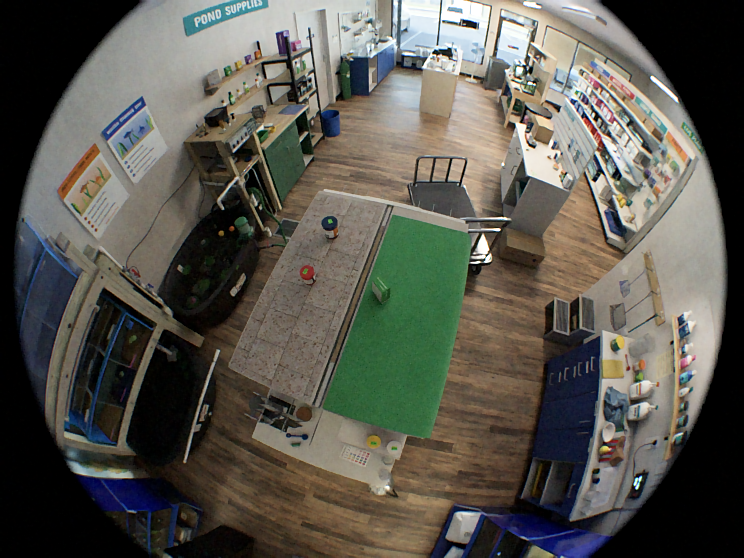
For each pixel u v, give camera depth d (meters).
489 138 3.875
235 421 1.920
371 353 1.022
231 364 0.993
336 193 1.447
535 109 2.780
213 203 2.551
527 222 2.544
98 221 1.221
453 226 1.324
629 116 2.237
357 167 3.413
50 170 0.614
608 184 2.918
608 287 1.866
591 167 3.288
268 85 2.580
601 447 0.940
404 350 1.025
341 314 1.104
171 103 1.506
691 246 0.780
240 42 1.833
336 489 1.668
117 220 1.415
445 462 1.760
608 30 1.016
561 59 3.899
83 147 0.860
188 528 1.189
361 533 1.450
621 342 1.206
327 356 1.020
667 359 0.874
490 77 4.783
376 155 3.544
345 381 0.969
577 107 3.709
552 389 1.781
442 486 1.653
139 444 1.349
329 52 3.521
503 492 1.558
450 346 1.035
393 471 1.744
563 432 1.377
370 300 1.132
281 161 2.709
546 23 3.203
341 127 3.969
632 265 1.535
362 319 1.091
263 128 2.458
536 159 2.214
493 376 2.101
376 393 0.945
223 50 1.704
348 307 1.128
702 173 0.529
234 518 1.433
